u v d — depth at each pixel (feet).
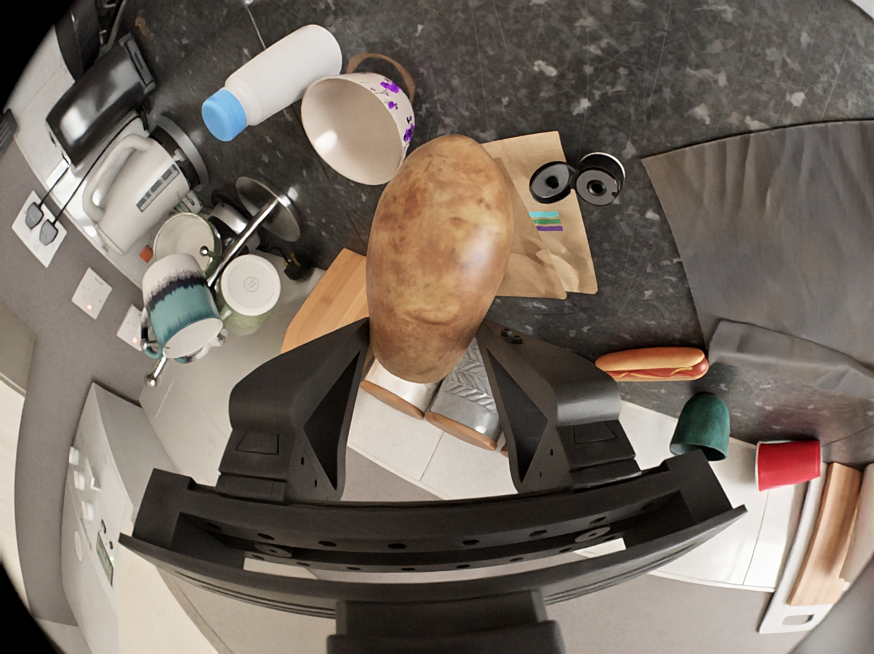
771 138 0.353
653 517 0.238
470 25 0.443
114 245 0.945
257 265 1.293
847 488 0.943
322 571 1.432
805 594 0.776
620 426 0.258
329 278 1.443
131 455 1.031
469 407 1.393
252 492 0.174
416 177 0.301
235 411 0.205
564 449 0.236
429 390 1.602
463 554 0.236
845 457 0.962
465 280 0.320
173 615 0.462
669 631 1.040
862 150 0.211
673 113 0.445
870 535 0.572
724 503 0.196
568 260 0.957
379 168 0.764
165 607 0.472
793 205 0.424
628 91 0.454
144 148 0.891
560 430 0.251
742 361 0.918
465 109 0.642
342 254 1.501
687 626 1.026
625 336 1.167
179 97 0.793
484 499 0.212
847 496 0.922
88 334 1.145
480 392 1.430
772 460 1.142
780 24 0.165
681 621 1.054
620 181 0.605
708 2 0.219
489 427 1.402
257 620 0.726
